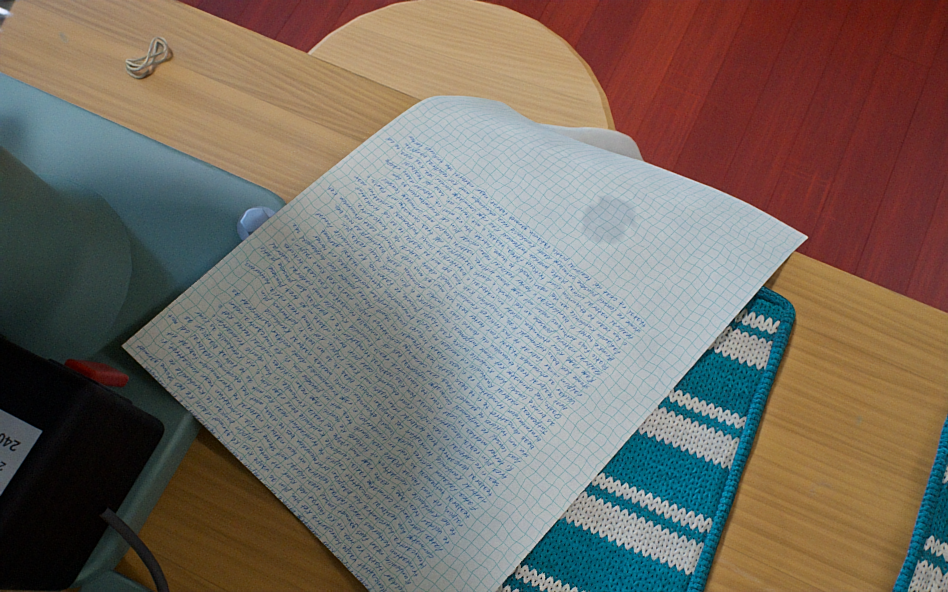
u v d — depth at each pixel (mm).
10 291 362
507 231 445
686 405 416
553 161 464
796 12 1396
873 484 406
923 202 1278
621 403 414
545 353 420
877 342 429
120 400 348
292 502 406
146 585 396
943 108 1331
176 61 492
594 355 421
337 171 448
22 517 312
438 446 409
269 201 437
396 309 435
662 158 1310
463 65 785
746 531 400
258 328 418
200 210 435
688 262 436
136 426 364
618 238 441
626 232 442
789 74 1356
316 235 435
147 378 406
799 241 456
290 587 395
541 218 446
